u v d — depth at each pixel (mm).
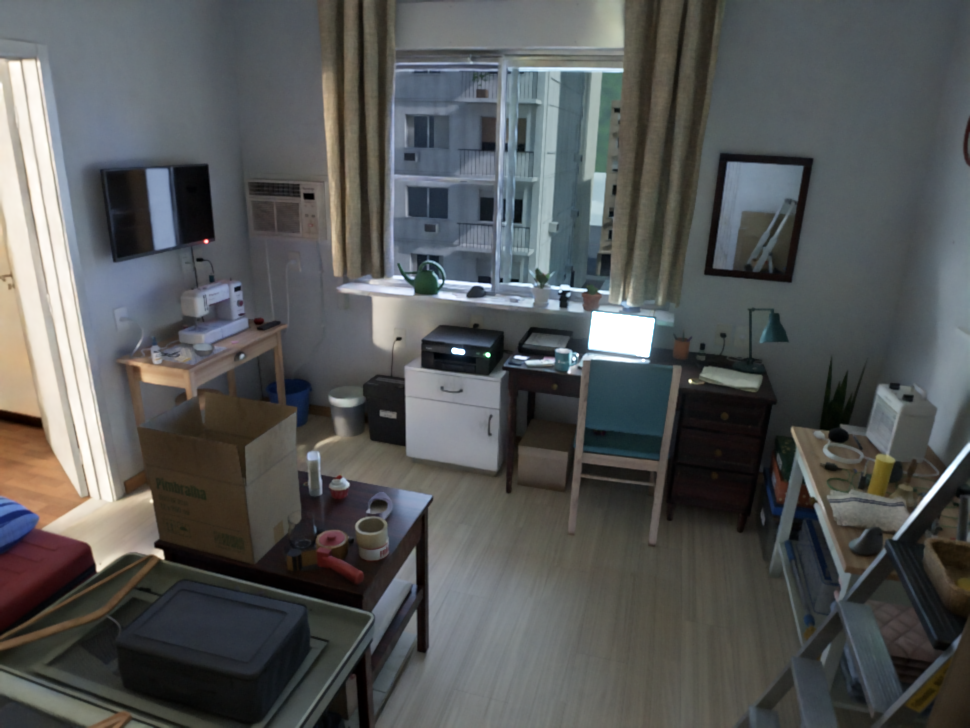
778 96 3005
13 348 3854
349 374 4171
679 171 2986
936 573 1411
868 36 2824
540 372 3129
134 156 3090
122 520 3072
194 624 1343
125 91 2982
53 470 3492
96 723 1136
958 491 1527
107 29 2831
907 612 1992
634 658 2357
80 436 3134
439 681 2229
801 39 2903
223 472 1699
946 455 2413
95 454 3144
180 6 3234
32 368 3597
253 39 3629
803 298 3264
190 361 3111
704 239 3308
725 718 2106
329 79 3288
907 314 2985
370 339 4045
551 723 2076
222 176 3737
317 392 4287
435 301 3643
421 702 2140
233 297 3514
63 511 3119
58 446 3465
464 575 2790
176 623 1341
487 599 2647
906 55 2805
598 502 3396
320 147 3728
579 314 3436
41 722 1177
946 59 2766
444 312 3846
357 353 4104
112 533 2968
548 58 3272
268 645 1303
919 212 2968
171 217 3261
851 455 2414
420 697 2160
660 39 2821
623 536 3105
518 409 3915
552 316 3668
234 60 3696
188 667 1245
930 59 2783
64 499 3222
